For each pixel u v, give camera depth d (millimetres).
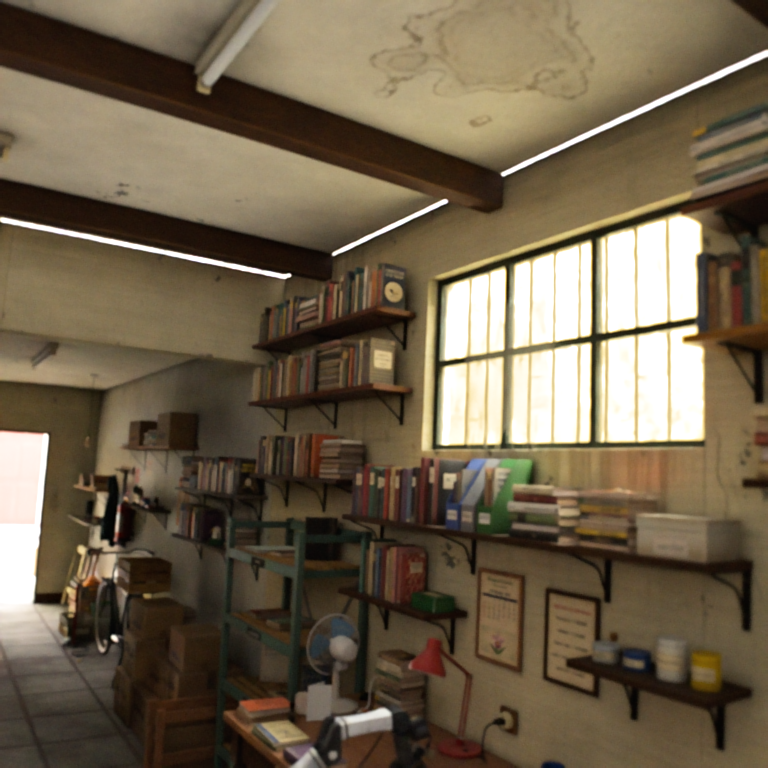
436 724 3016
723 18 1925
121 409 8535
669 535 1958
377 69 2292
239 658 4825
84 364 7056
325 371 3797
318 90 2438
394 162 2723
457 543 3036
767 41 2010
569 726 2420
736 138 1910
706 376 2139
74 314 4074
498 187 3019
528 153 2839
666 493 2212
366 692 3428
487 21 2014
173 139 2853
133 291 4274
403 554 3042
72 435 9370
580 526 2253
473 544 2937
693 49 2080
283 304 4390
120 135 2831
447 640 2972
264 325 4548
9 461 17370
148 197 3495
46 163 3123
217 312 4561
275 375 4304
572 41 2084
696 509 2118
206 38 2154
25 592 9644
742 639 1948
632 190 2450
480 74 2291
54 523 9154
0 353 6562
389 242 3768
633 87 2311
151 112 2634
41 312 3975
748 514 1978
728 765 1932
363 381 3413
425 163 2808
